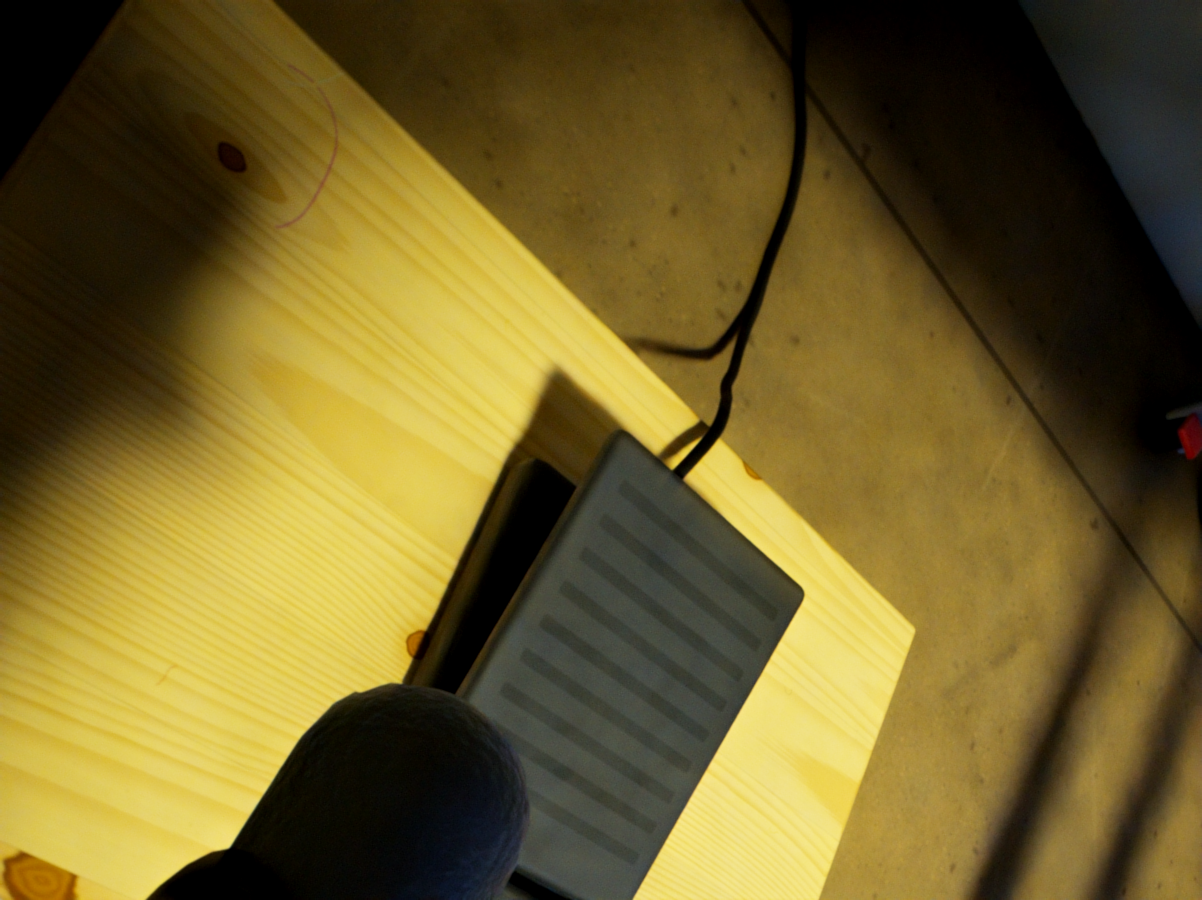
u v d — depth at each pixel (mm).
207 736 342
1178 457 868
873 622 526
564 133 519
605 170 534
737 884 478
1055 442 767
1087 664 799
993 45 712
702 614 390
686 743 399
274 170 350
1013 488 739
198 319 337
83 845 322
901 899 682
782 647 490
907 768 681
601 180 532
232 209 342
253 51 345
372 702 112
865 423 650
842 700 514
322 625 364
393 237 375
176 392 334
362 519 371
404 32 470
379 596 375
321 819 106
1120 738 828
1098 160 789
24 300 309
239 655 348
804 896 503
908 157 666
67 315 316
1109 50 727
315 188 358
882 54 649
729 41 579
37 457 312
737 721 475
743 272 589
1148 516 843
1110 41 722
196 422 338
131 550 328
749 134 589
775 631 408
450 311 388
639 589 375
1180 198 794
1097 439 798
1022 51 731
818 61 618
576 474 422
